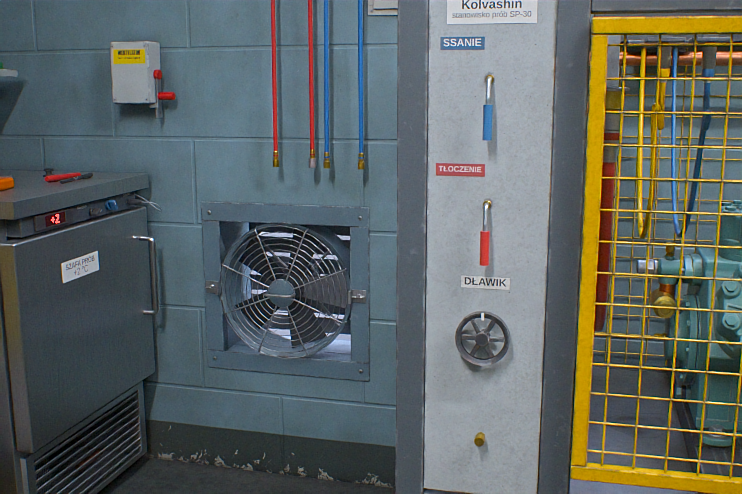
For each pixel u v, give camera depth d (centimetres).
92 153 246.9
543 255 134.6
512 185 133.7
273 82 222.3
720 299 144.5
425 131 135.4
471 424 143.0
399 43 133.8
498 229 135.6
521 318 137.4
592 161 127.2
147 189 244.4
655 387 198.7
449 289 139.6
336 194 230.0
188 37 232.5
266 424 248.8
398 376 144.5
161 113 235.8
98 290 219.3
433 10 131.8
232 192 237.7
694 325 157.5
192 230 243.2
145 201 245.3
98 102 243.3
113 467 237.4
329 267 255.9
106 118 243.6
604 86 124.8
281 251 259.0
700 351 155.7
